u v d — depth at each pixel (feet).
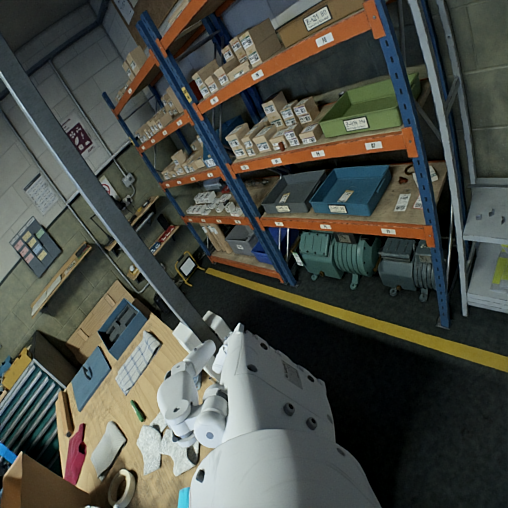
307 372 0.682
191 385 0.571
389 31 2.552
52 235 8.654
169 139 10.869
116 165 9.748
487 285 4.191
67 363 8.921
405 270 5.423
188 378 0.585
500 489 2.837
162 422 2.906
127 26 7.828
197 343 2.305
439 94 2.867
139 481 2.549
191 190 11.711
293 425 0.455
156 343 3.914
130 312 5.028
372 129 3.682
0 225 7.573
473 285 4.359
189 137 9.985
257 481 0.268
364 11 2.582
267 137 5.296
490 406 3.559
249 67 4.345
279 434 0.326
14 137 7.521
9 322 7.968
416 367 4.696
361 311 6.186
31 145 7.891
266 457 0.296
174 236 11.172
